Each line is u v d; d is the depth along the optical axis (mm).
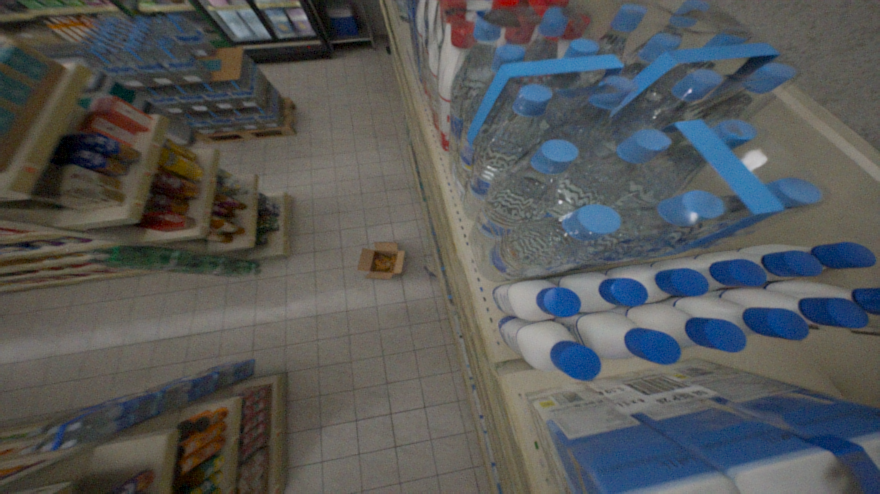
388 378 1913
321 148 2855
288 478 1662
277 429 1679
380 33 3789
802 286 278
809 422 183
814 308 228
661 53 223
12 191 821
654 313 262
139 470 1038
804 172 299
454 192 484
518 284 283
